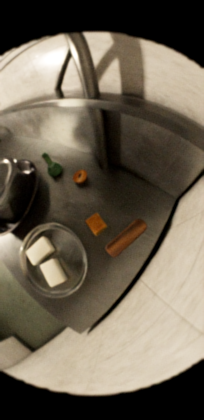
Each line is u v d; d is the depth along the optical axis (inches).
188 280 5.02
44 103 10.67
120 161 17.93
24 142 27.49
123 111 7.80
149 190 17.44
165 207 16.25
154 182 16.91
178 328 2.67
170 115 6.04
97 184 19.08
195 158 8.52
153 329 4.21
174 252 9.54
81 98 8.47
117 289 13.98
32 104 11.45
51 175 20.32
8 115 20.30
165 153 11.11
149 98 7.27
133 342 4.35
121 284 14.12
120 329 7.36
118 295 13.67
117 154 16.86
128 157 15.98
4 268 47.91
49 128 19.60
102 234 16.62
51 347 18.24
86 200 18.52
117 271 14.78
